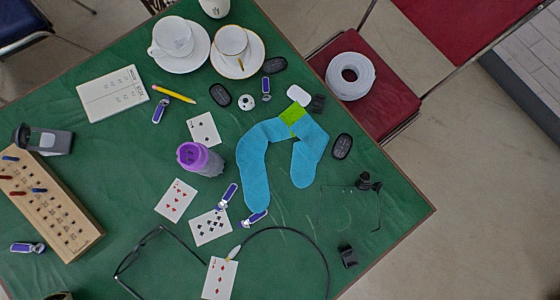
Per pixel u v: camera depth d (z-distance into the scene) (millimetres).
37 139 635
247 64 664
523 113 1408
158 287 575
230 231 596
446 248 1280
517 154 1368
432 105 1416
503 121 1400
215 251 589
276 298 572
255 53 670
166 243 592
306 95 649
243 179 616
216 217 602
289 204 609
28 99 653
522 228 1300
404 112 925
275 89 662
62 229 578
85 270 582
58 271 582
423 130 1390
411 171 1349
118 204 608
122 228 598
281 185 617
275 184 617
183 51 616
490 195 1329
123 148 632
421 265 1265
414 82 1440
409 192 615
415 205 610
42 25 1019
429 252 1277
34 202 589
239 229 598
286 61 665
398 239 597
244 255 587
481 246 1284
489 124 1397
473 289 1248
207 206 607
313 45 1480
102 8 1513
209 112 649
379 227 571
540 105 1331
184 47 607
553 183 1341
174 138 637
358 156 631
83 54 1461
